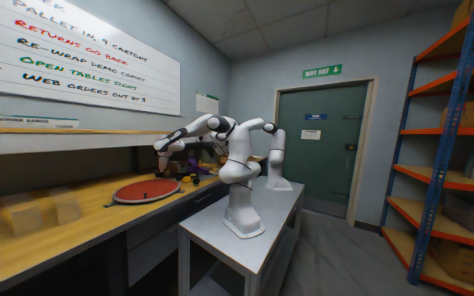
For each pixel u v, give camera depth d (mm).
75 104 817
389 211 1409
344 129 1602
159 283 923
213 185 914
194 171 1070
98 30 857
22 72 656
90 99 860
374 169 1435
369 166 1452
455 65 1138
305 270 1041
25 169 697
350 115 1565
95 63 862
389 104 1340
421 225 938
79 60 804
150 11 1104
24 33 649
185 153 1562
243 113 2088
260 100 1945
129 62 1012
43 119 584
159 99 1230
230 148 670
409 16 1231
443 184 856
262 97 1928
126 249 545
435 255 1048
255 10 1229
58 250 373
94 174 922
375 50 1352
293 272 1023
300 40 1605
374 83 1375
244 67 2014
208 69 1732
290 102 1852
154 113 1213
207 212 774
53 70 730
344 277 998
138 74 1069
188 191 759
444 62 1163
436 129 907
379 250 1244
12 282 307
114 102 962
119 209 571
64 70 761
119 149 1026
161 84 1231
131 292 867
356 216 1543
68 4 749
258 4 1170
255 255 512
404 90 1285
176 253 1152
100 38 869
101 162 946
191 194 750
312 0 1122
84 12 801
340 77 1500
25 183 701
